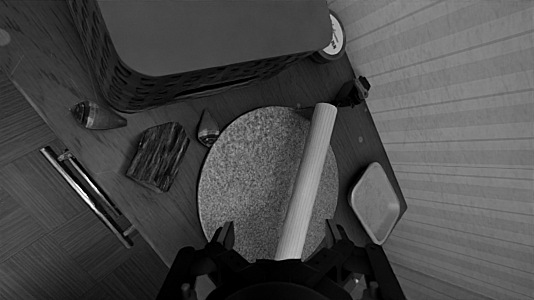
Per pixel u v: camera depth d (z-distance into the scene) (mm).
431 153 432
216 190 291
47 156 312
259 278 145
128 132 252
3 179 772
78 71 230
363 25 390
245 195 312
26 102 802
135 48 153
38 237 814
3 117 773
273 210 334
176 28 166
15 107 788
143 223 258
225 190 297
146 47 156
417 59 364
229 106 312
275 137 336
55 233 838
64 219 851
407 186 509
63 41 225
